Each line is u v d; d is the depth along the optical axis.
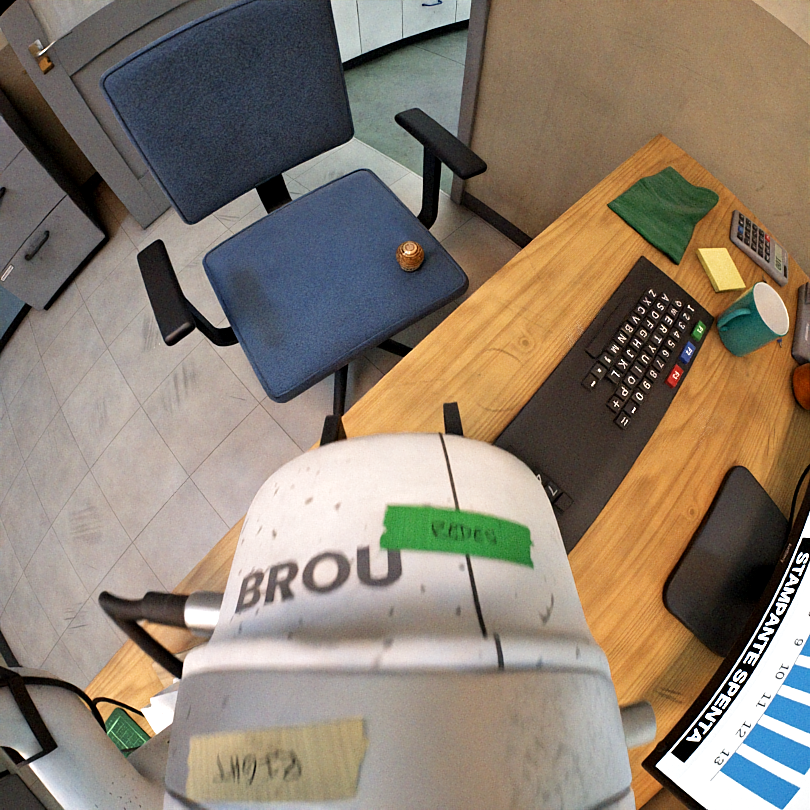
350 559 0.062
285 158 0.735
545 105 0.791
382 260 0.806
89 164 1.365
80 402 1.219
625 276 0.496
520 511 0.074
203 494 1.150
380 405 0.452
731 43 0.316
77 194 1.257
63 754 0.108
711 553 0.396
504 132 0.967
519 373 0.461
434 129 0.651
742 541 0.397
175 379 1.237
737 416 0.450
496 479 0.078
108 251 1.382
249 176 0.723
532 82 0.752
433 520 0.067
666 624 0.389
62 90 0.612
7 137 0.593
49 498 1.129
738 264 0.512
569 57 0.619
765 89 0.340
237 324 0.791
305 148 0.740
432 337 0.471
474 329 0.474
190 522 1.129
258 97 0.568
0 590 1.014
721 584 0.386
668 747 0.242
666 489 0.429
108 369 1.249
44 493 1.133
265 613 0.057
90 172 1.408
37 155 0.808
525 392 0.456
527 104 0.826
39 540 1.087
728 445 0.441
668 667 0.374
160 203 1.360
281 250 0.816
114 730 0.337
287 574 0.062
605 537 0.417
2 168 0.663
